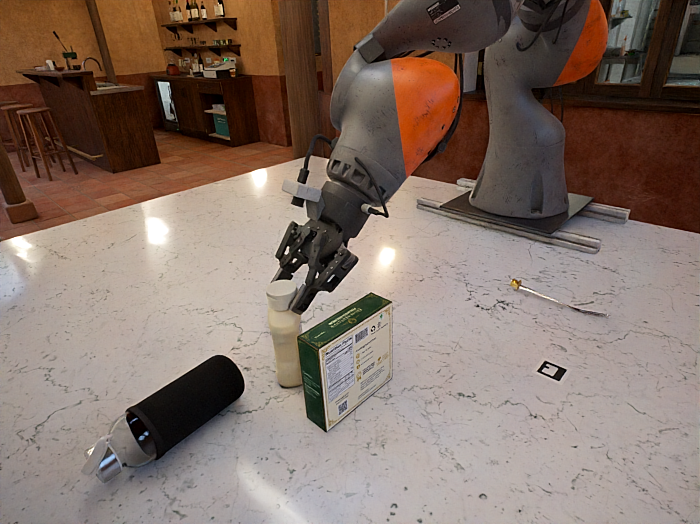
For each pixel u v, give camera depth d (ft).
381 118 1.765
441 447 1.686
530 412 1.820
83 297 2.821
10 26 20.202
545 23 2.465
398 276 2.888
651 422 1.748
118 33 23.292
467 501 1.488
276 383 2.039
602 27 2.797
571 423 1.761
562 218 3.333
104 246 3.531
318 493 1.538
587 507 1.452
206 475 1.621
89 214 12.998
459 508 1.467
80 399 2.001
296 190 1.697
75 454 1.730
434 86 1.765
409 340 2.281
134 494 1.565
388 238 3.432
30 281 3.049
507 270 2.896
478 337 2.279
